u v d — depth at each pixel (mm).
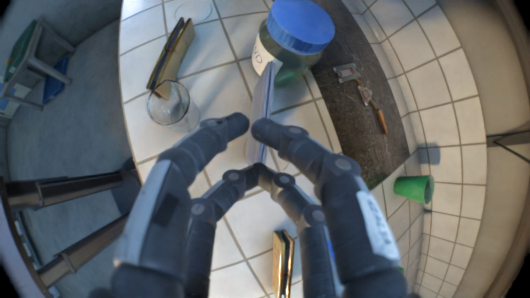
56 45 578
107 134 886
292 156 82
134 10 208
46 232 550
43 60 538
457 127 194
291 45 151
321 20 147
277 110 247
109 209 839
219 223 217
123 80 202
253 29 252
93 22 752
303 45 147
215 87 231
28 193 136
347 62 284
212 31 237
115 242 814
